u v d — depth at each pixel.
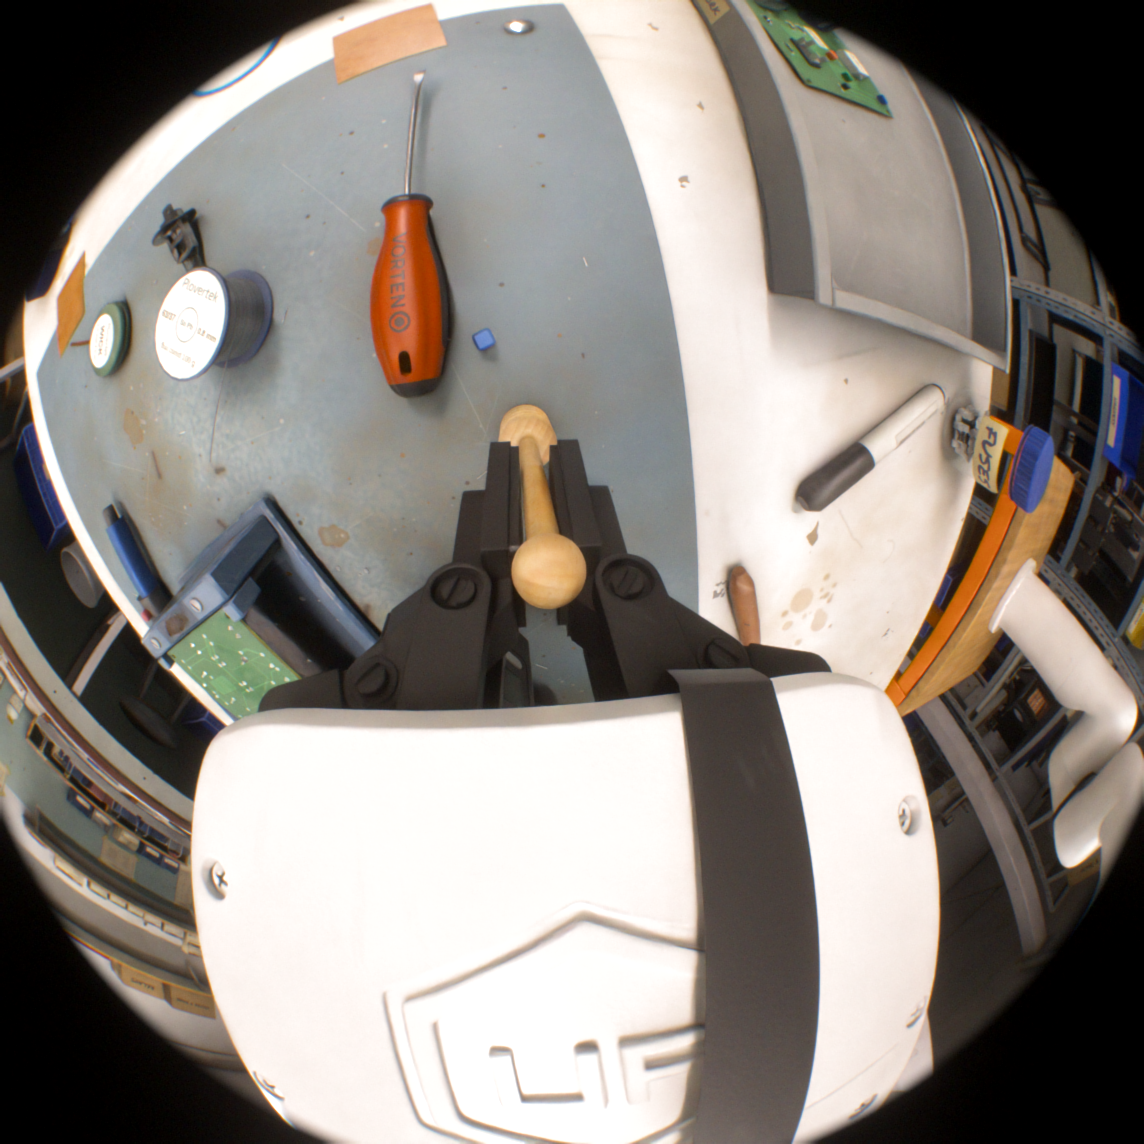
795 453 0.169
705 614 0.229
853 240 0.094
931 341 0.127
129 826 0.568
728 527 0.192
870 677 0.350
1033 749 0.530
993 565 0.232
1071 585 0.399
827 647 0.284
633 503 0.174
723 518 0.188
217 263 0.068
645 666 0.055
